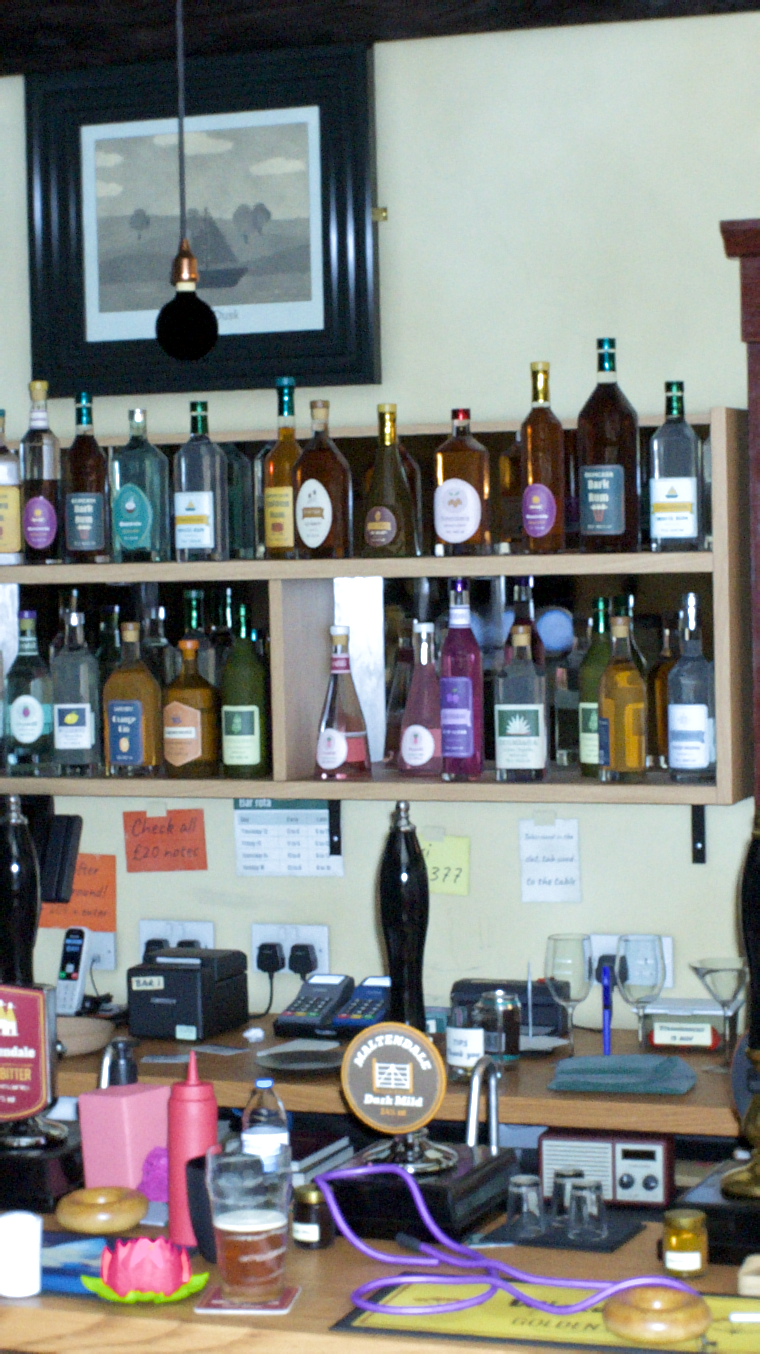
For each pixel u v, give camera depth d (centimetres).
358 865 489.8
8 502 488.4
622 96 465.1
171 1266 282.7
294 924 494.5
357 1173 309.1
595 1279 286.9
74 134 500.6
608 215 467.0
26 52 502.0
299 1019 470.4
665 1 459.1
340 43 479.2
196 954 476.9
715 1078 427.9
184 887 502.4
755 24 456.2
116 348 498.8
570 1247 298.9
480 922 482.0
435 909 484.9
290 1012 472.3
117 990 508.4
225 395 494.4
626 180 465.6
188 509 475.1
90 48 497.4
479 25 471.4
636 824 470.8
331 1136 455.3
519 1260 295.3
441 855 483.8
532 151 471.3
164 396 498.7
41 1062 327.1
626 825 471.5
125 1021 486.2
